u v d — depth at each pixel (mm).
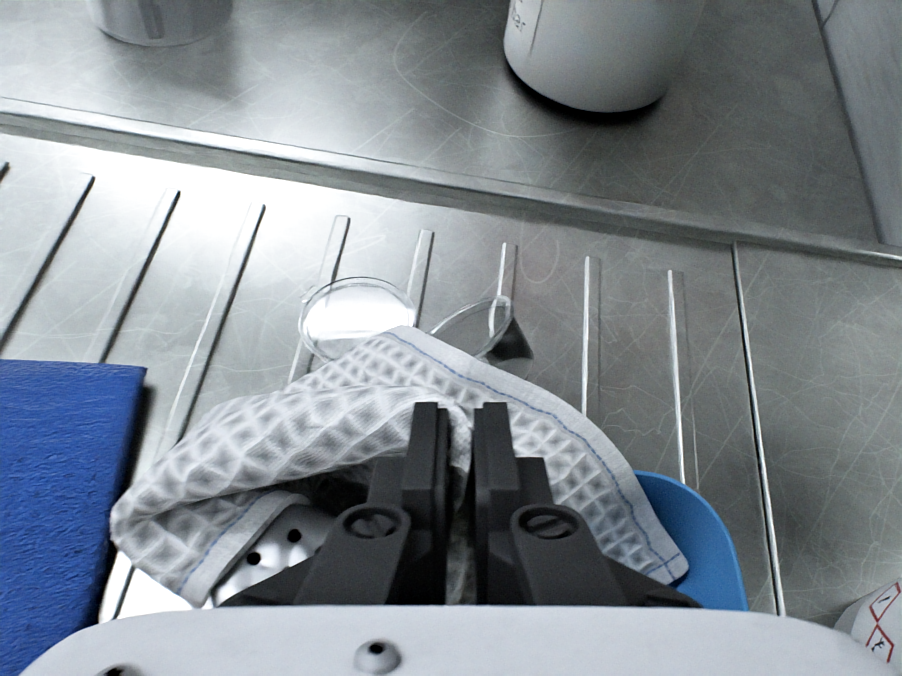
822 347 386
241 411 195
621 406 357
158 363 342
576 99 503
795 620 87
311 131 477
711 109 536
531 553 111
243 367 346
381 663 76
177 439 319
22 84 471
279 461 183
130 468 313
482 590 131
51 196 390
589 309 384
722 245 425
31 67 481
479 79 525
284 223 397
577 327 381
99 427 308
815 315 398
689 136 516
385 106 498
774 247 423
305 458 182
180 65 498
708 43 582
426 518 126
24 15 509
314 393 184
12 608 263
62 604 268
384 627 84
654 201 476
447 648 80
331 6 554
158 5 531
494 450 137
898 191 484
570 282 397
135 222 386
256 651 80
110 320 348
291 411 181
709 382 371
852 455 352
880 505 338
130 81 484
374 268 387
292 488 240
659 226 421
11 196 387
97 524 289
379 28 545
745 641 82
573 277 399
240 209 399
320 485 264
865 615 279
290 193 410
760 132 528
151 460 316
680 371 369
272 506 206
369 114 492
